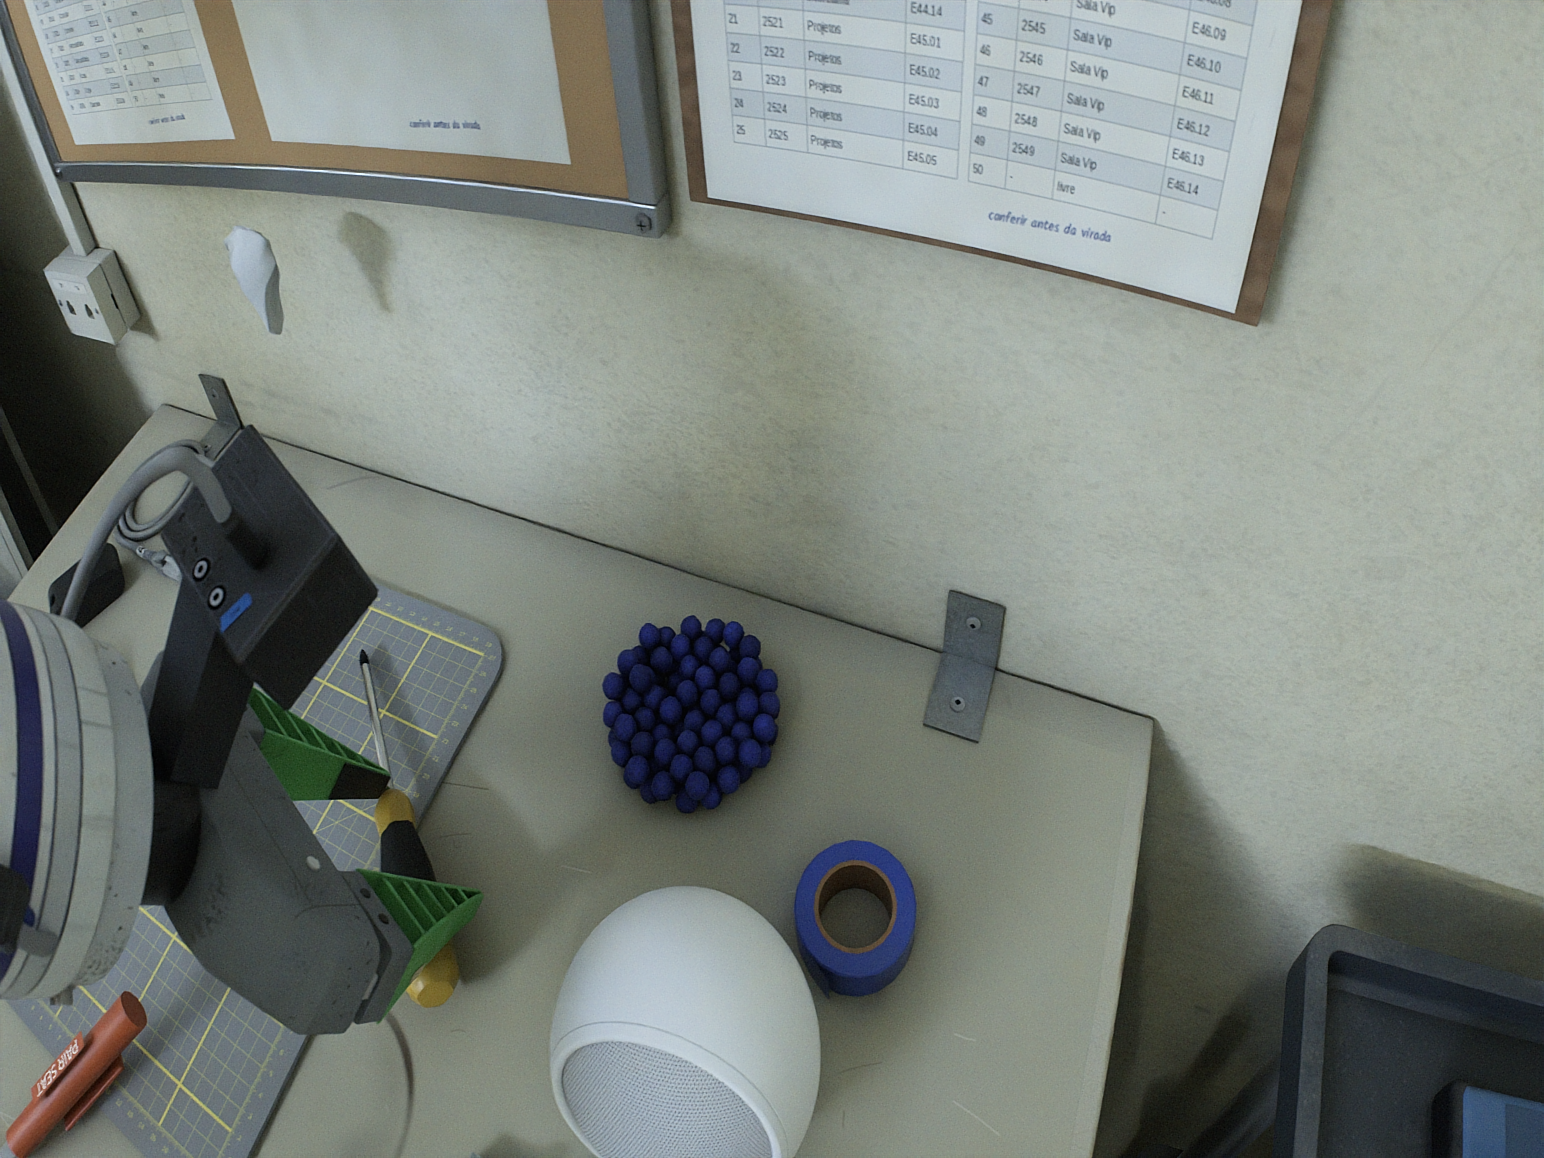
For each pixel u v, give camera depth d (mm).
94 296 581
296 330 559
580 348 472
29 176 580
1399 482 333
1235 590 401
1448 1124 337
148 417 728
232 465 282
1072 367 369
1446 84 241
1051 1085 368
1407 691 391
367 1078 381
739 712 459
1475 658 363
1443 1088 353
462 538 572
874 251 373
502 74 371
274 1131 364
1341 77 257
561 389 497
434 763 473
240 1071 377
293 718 402
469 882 437
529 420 523
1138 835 431
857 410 428
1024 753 462
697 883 433
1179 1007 643
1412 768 417
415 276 486
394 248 478
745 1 305
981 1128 360
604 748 478
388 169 428
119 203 553
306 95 417
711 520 514
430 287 487
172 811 266
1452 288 279
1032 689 484
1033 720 473
